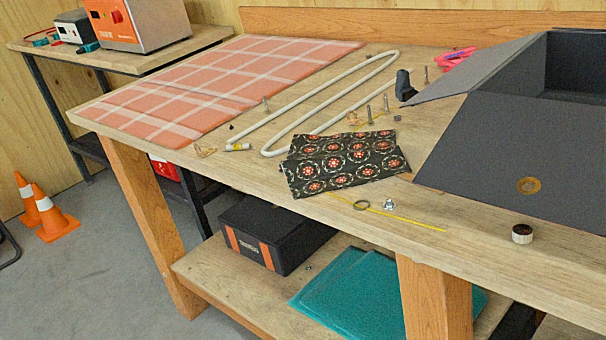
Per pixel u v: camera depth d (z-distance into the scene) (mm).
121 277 2228
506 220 699
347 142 982
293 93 1274
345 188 843
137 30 1753
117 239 2500
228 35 1963
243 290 1592
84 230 2634
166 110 1312
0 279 2393
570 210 568
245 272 1665
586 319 562
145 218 1659
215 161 1027
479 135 695
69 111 1495
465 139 701
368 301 1441
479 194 633
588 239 638
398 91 1098
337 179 873
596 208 557
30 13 2715
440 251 671
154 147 1167
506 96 722
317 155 956
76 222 2694
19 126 2805
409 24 1393
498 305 1350
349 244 1688
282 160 976
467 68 934
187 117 1242
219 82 1431
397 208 771
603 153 598
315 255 1672
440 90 866
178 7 1845
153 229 1691
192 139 1136
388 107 1061
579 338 1218
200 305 1924
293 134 1067
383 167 872
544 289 583
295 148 997
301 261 1638
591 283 577
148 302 2051
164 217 1712
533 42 907
